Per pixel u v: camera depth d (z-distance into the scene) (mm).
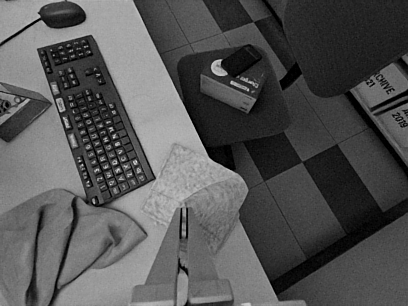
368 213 1106
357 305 645
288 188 1125
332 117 1276
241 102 655
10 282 315
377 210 1113
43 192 361
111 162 366
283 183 1132
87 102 400
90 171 361
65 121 381
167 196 358
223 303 91
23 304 295
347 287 734
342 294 715
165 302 88
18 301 310
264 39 1440
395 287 643
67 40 466
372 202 1125
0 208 352
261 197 1103
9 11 483
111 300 320
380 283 684
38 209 337
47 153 385
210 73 617
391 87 1042
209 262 118
